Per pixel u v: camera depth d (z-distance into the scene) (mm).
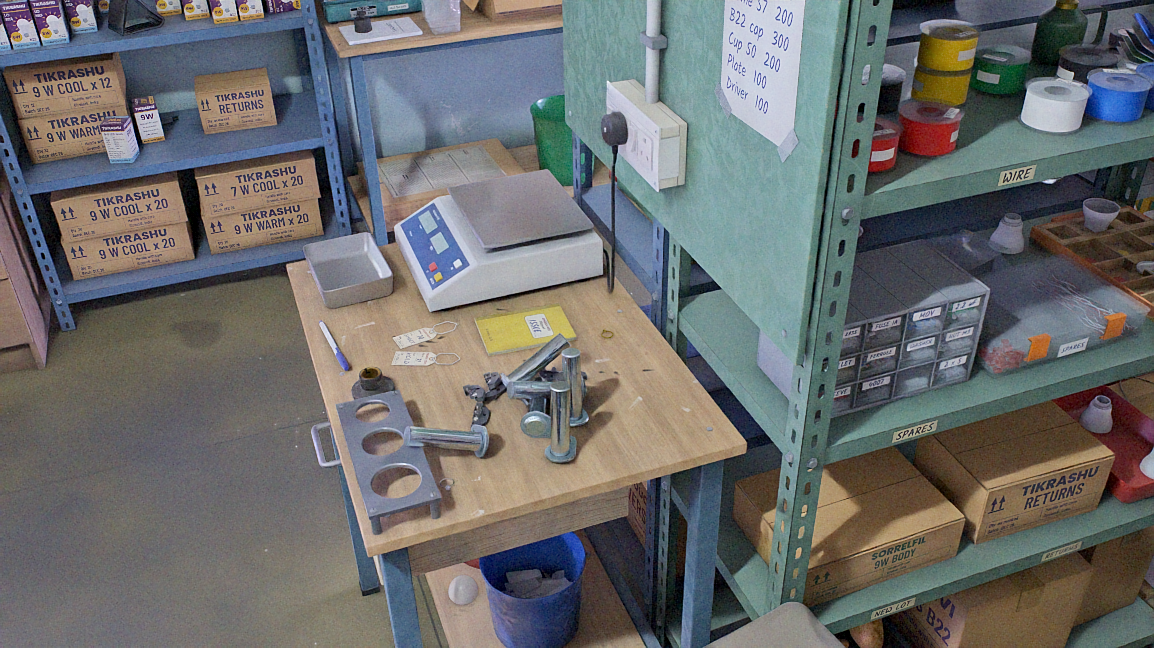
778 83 1133
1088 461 1652
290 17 2872
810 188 1120
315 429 1602
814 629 1306
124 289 3108
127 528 2415
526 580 1931
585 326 1642
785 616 1322
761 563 1645
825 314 1197
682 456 1380
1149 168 1975
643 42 1398
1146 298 1572
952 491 1697
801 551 1421
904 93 1367
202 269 3162
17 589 2266
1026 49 1496
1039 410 1759
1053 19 1414
